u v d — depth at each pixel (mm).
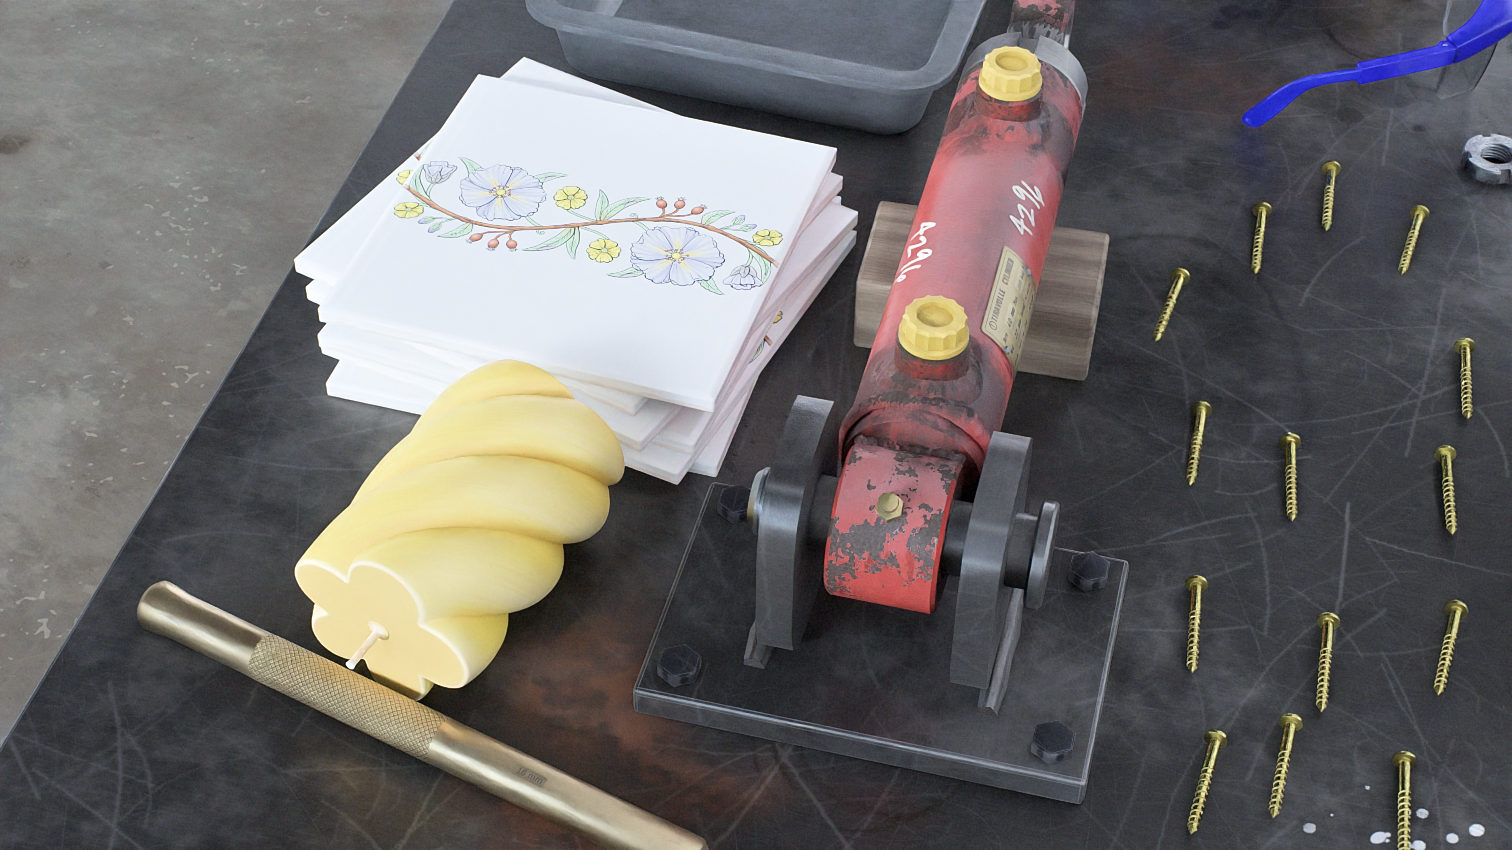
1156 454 886
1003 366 814
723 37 1063
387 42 2597
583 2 1057
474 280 887
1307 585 840
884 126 1011
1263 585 840
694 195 924
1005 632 801
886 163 1007
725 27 1068
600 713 796
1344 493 873
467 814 766
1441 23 1085
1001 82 875
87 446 2152
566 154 941
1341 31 1079
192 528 853
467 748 765
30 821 762
